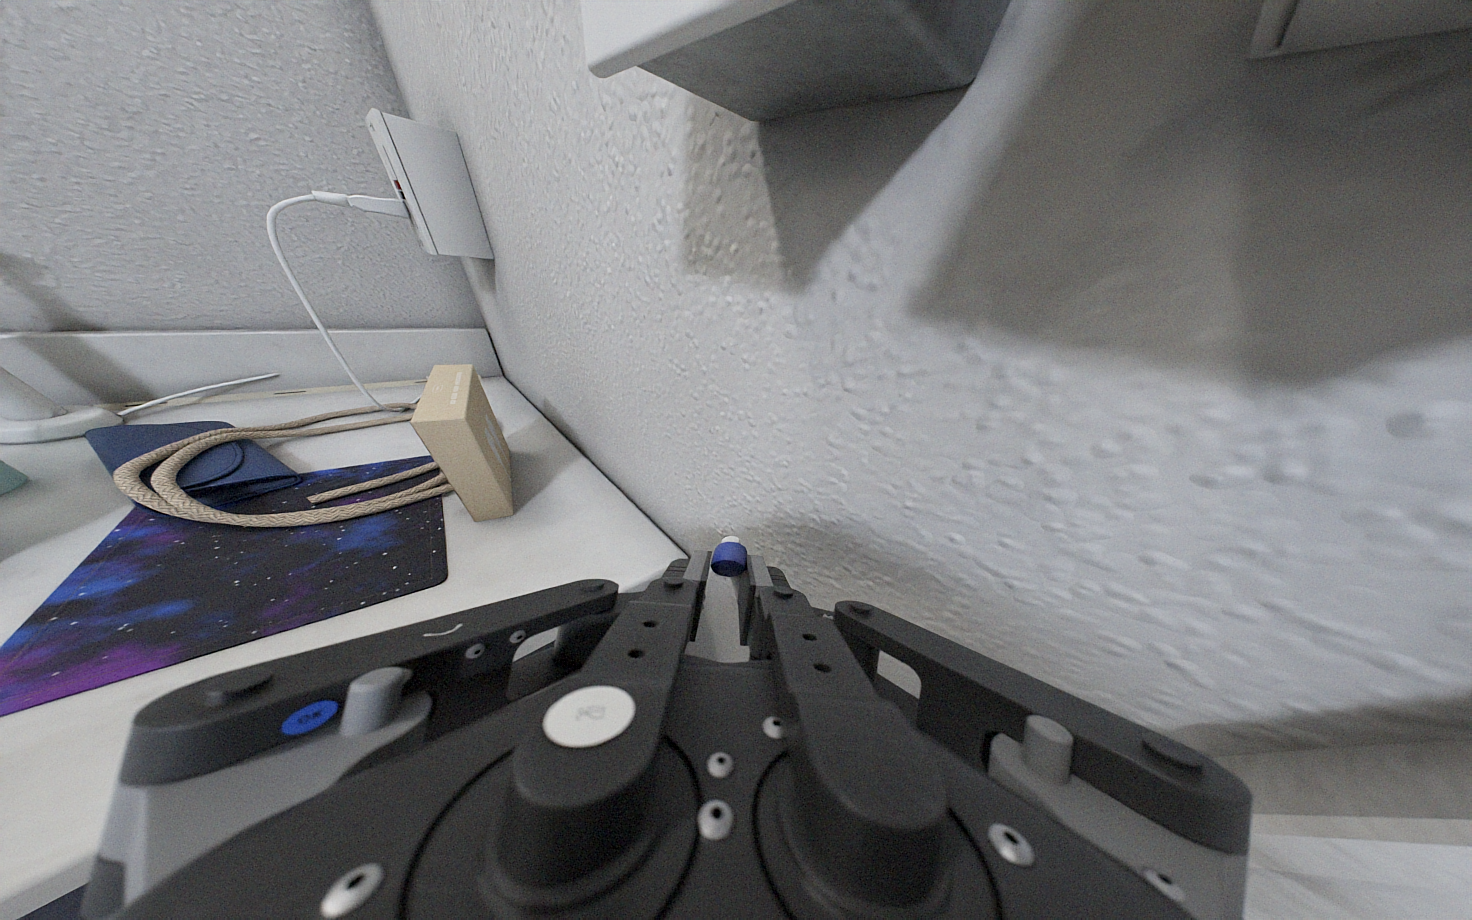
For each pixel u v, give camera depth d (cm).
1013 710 5.3
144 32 26.5
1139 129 5.7
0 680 16.2
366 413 41.3
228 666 18.0
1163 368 6.5
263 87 30.6
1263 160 5.1
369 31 31.9
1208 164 5.4
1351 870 6.2
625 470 32.0
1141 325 6.5
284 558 23.5
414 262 43.3
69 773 14.2
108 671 17.0
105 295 32.5
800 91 7.9
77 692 16.3
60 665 17.0
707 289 14.5
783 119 9.6
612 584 8.4
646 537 29.6
